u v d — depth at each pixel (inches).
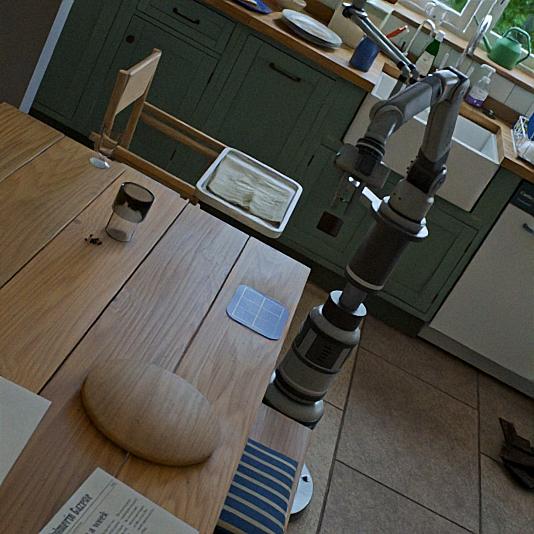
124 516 60.10
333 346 108.28
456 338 169.48
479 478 144.79
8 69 113.12
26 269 78.05
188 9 156.92
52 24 110.79
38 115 170.31
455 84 89.60
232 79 159.61
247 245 100.40
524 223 159.93
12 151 93.54
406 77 104.81
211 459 69.11
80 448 63.79
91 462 63.17
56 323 73.93
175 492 64.51
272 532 82.54
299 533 115.42
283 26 158.09
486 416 161.82
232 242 99.40
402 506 129.60
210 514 64.31
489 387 171.34
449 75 88.86
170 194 101.94
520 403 171.80
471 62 174.90
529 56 181.13
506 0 178.21
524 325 166.43
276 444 95.76
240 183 113.67
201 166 166.34
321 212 165.63
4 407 63.51
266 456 90.87
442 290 166.69
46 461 61.33
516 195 158.31
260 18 155.37
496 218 162.56
